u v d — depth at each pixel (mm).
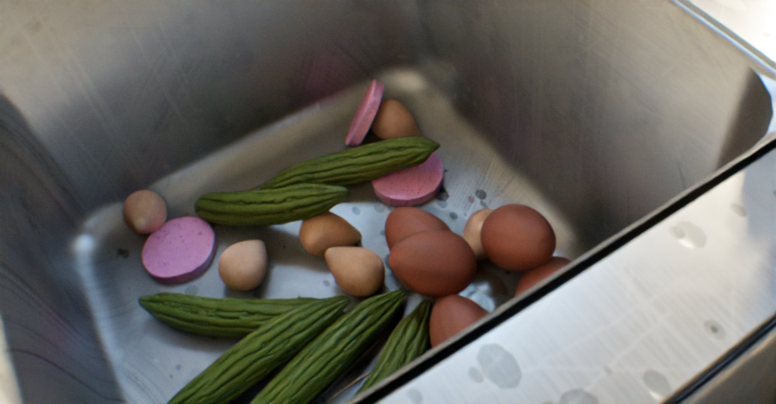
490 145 709
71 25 504
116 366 559
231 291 615
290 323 537
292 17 642
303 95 718
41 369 417
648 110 462
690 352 256
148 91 595
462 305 541
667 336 260
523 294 272
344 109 750
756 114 369
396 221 597
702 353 256
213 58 617
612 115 503
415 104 763
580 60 501
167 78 599
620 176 537
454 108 741
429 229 553
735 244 286
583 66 501
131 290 613
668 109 443
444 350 267
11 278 445
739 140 396
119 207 652
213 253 635
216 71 629
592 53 483
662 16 401
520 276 630
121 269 627
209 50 609
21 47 486
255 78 664
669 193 492
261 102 689
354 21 693
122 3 522
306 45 676
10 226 497
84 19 509
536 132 621
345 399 556
